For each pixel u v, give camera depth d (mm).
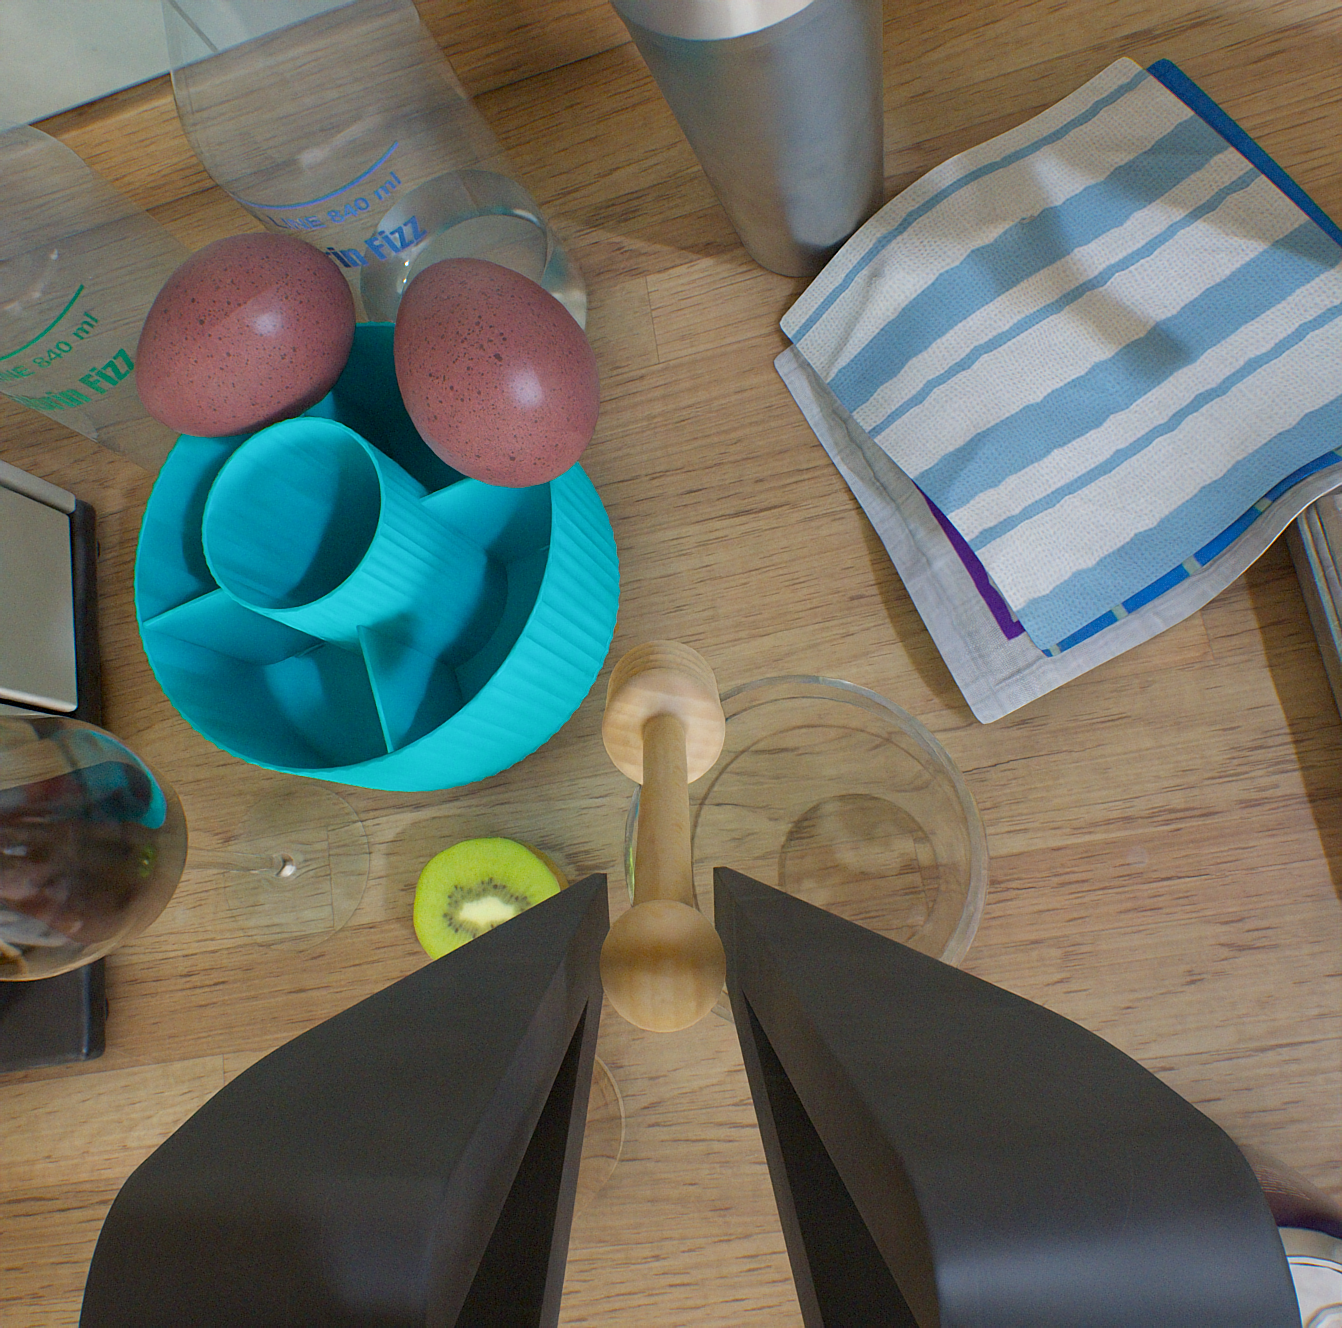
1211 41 457
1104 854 406
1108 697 416
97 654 536
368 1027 93
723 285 495
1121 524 420
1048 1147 69
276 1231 67
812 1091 94
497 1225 106
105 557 558
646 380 496
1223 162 443
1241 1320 65
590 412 350
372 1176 70
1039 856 412
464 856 431
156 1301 66
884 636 444
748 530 468
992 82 480
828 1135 89
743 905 124
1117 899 402
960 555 418
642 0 339
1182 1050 387
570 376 340
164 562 436
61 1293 483
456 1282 72
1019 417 424
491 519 422
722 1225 416
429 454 483
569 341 342
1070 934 404
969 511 413
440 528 406
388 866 482
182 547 445
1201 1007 388
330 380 392
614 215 518
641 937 110
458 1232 72
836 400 464
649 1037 437
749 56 344
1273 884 389
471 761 415
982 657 411
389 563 376
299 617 375
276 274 369
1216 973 389
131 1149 488
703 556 471
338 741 466
